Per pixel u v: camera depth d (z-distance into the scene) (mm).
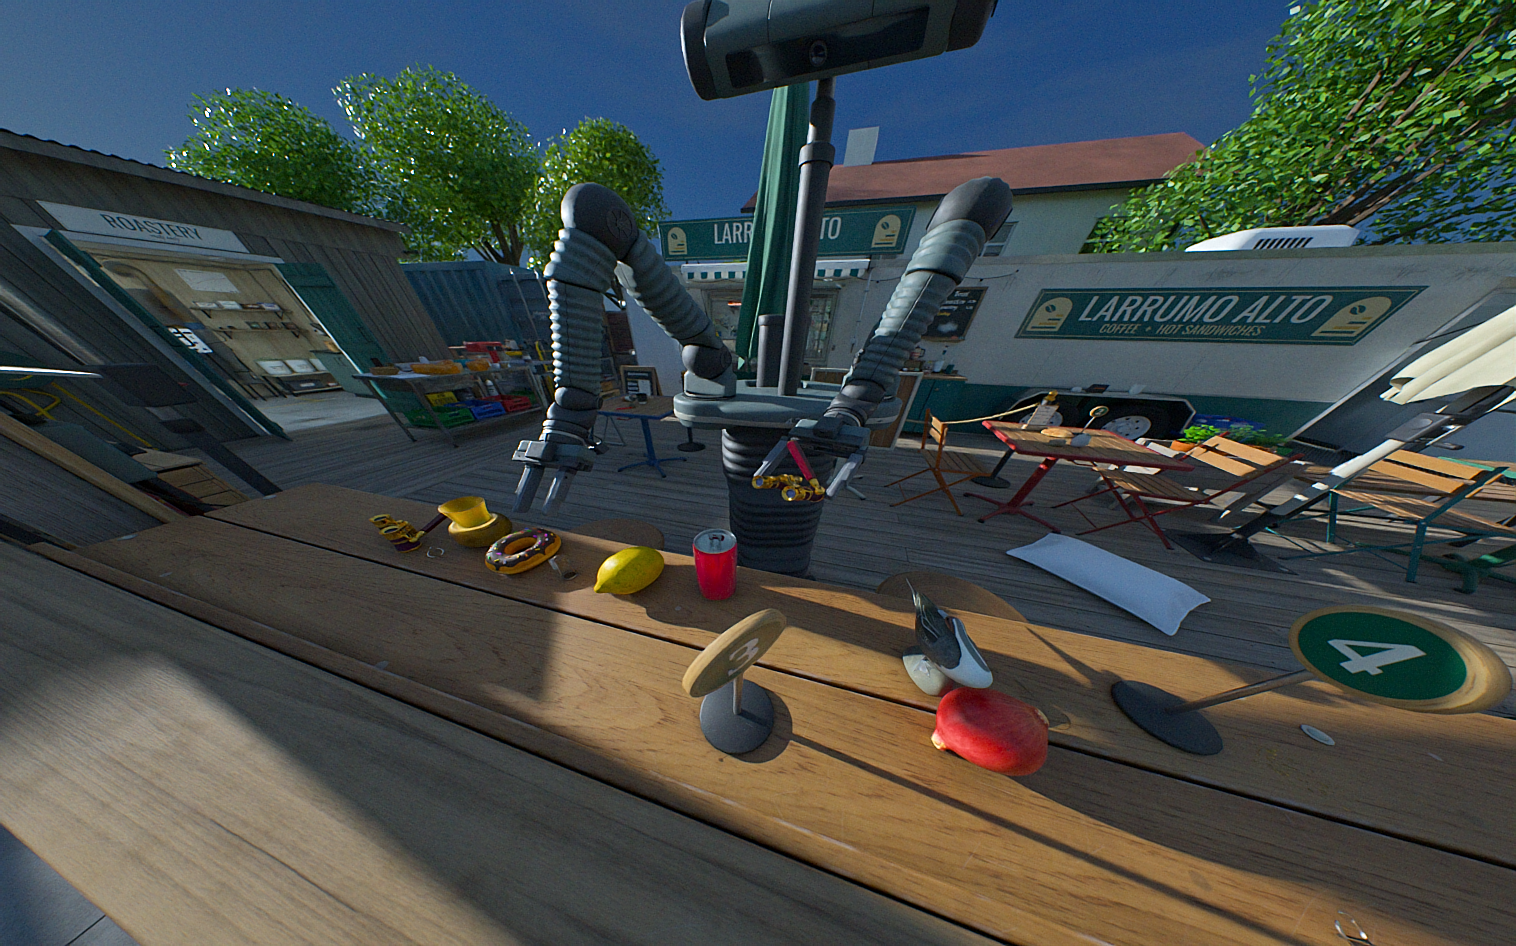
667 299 515
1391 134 4569
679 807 226
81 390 2562
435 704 283
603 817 209
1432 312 2438
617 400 2558
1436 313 2436
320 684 282
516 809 211
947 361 3501
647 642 370
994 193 380
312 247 3443
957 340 3292
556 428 503
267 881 183
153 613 346
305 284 3315
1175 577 1677
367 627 381
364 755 236
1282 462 1451
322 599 418
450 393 4625
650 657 353
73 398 2498
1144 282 2729
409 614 399
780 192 1274
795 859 221
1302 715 311
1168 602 1387
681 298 530
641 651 360
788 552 1003
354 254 3732
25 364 2287
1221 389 3053
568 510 2165
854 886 185
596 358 504
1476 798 257
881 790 255
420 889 181
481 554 505
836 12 381
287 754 236
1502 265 2229
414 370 3028
